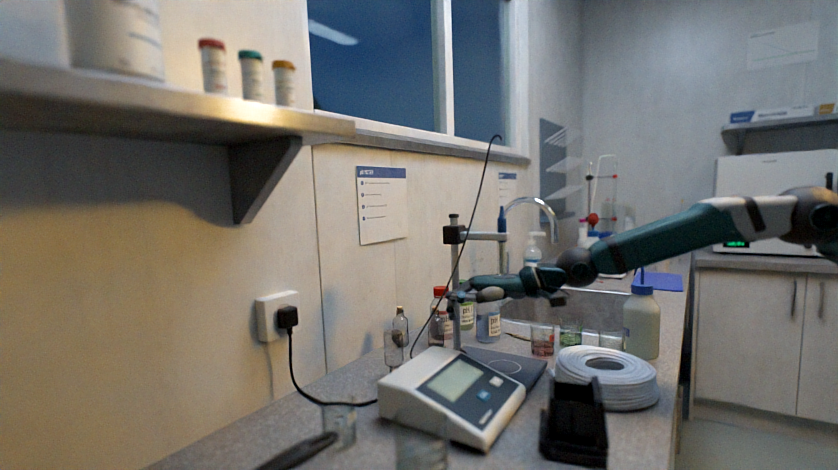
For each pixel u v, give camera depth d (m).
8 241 0.503
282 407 0.748
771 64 2.324
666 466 0.552
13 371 0.511
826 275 1.848
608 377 0.697
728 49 2.426
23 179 0.512
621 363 0.764
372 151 1.055
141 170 0.620
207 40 0.552
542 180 2.174
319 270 0.926
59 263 0.544
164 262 0.651
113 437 0.602
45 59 0.525
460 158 1.445
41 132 0.524
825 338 1.875
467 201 1.501
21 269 0.513
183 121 0.489
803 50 2.244
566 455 0.564
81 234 0.562
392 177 1.121
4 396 0.505
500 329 1.048
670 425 0.646
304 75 0.866
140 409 0.631
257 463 0.591
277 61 0.649
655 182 2.718
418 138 1.288
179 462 0.601
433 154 1.297
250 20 0.759
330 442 0.557
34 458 0.530
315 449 0.540
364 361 0.944
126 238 0.607
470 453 0.595
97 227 0.577
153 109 0.429
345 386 0.822
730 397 2.107
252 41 0.764
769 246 2.055
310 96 0.933
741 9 2.372
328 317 0.949
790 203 0.641
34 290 0.524
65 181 0.546
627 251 0.708
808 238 0.643
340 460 0.591
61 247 0.545
